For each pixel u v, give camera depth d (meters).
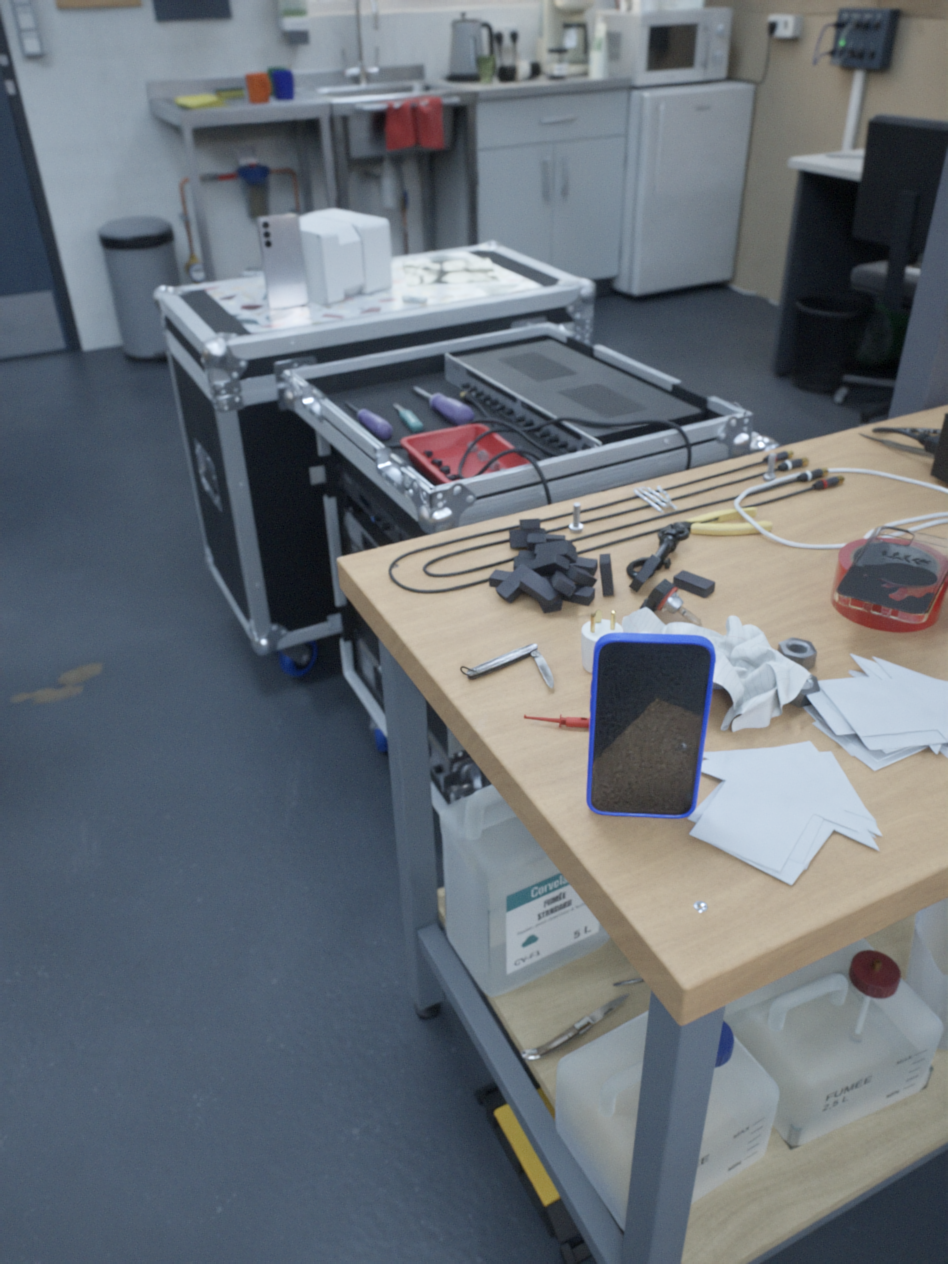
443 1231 1.253
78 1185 1.314
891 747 0.815
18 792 1.947
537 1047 1.205
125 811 1.895
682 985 0.643
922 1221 1.252
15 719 2.140
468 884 1.209
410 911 1.371
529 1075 1.400
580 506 1.215
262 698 2.180
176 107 3.678
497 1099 1.358
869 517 1.172
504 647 0.966
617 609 1.018
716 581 1.059
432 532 1.288
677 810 0.762
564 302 2.013
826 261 3.612
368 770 1.975
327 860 1.777
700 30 4.258
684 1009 0.652
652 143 4.272
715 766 0.807
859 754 0.821
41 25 3.664
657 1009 0.754
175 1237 1.257
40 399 3.767
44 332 4.153
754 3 4.272
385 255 1.991
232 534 2.018
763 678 0.864
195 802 1.911
